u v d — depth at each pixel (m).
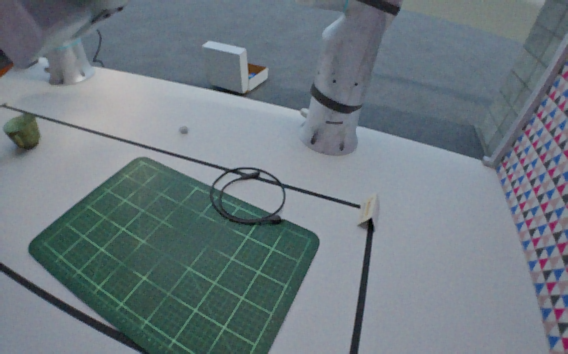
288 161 0.661
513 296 0.452
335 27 0.545
